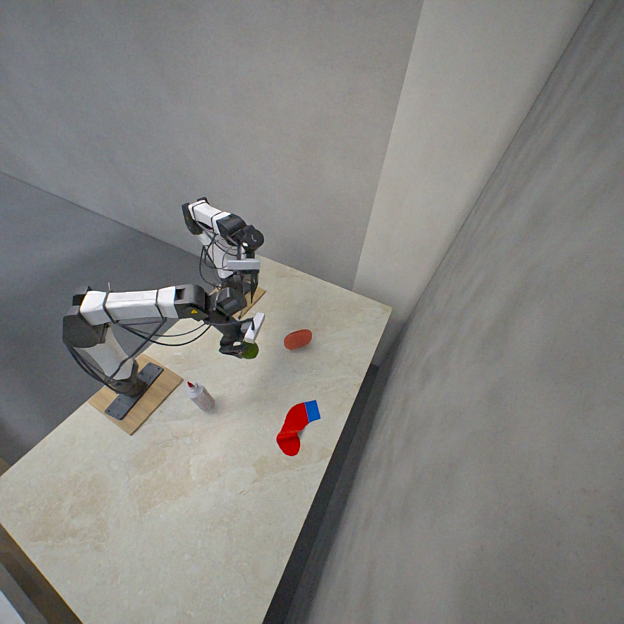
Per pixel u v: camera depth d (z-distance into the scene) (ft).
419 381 1.843
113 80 5.156
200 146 5.248
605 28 1.243
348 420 5.211
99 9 4.273
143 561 1.956
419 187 2.916
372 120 3.491
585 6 1.678
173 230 8.121
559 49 1.839
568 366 0.586
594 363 0.524
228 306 2.065
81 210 10.217
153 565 1.944
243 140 4.668
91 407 2.698
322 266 5.958
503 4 1.822
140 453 2.435
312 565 3.087
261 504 2.216
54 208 10.235
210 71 4.093
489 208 2.007
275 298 3.867
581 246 0.722
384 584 1.021
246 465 2.405
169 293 1.904
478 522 0.655
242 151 4.842
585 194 0.812
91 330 1.786
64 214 9.968
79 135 7.027
